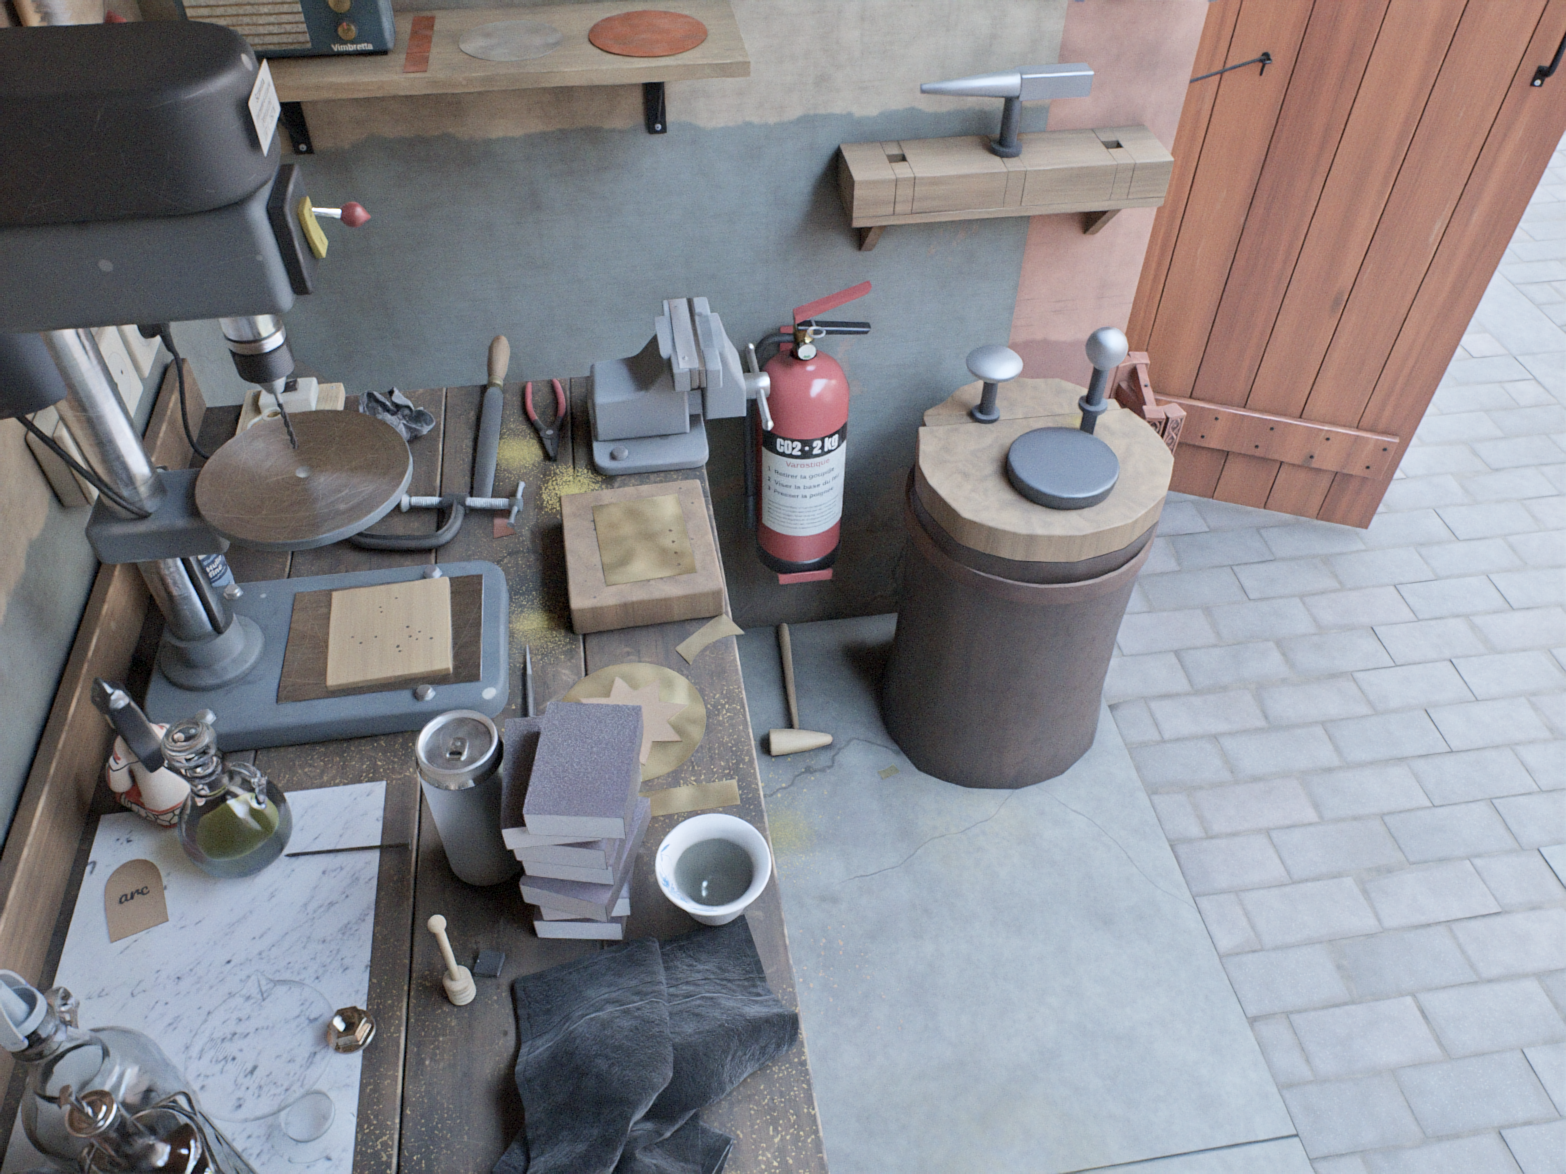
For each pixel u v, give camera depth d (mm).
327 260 1663
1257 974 1852
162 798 988
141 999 903
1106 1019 1798
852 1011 1801
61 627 1059
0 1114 846
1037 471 1713
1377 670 2292
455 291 1728
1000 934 1893
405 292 1716
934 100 1637
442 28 1413
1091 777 2108
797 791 2079
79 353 854
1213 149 2090
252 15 1298
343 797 1033
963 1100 1711
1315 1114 1704
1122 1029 1787
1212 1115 1701
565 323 1794
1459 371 2989
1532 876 1981
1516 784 2109
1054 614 1787
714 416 1360
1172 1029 1788
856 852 1995
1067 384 1912
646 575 1172
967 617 1824
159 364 1350
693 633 1175
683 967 916
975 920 1910
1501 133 1940
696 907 886
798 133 1640
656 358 1326
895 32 1563
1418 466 2724
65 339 841
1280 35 1936
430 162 1588
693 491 1262
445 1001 908
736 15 1516
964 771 2067
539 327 1792
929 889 1948
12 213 730
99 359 873
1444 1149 1673
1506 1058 1765
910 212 1631
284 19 1307
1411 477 2702
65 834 977
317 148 1551
